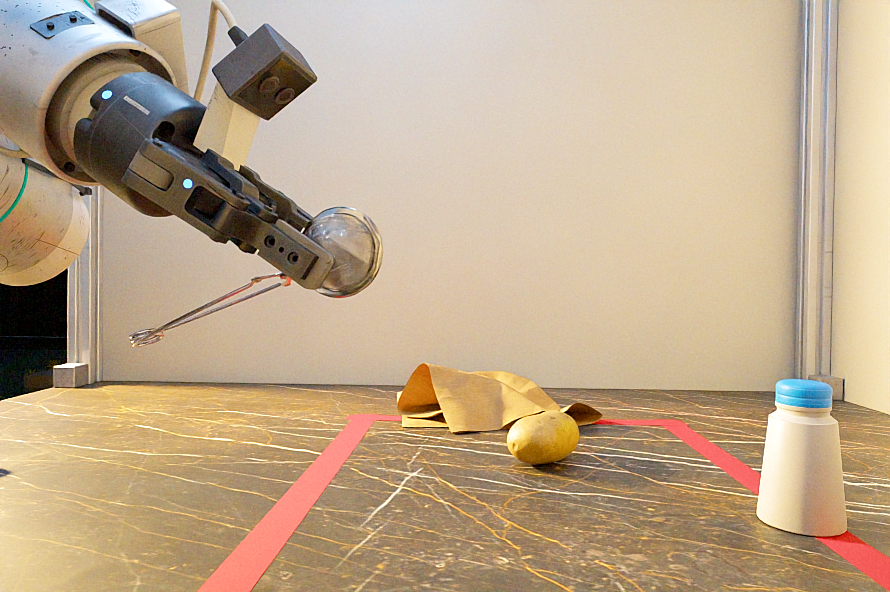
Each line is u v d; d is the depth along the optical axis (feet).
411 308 3.674
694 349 3.639
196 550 1.405
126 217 3.706
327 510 1.660
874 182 3.138
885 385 3.036
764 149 3.613
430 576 1.294
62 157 1.297
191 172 1.019
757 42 3.605
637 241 3.638
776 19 3.601
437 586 1.252
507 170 3.650
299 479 1.914
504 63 3.641
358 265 1.115
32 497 1.731
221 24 3.677
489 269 3.660
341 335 3.686
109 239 3.711
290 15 3.666
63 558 1.356
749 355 3.632
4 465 2.022
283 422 2.685
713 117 3.617
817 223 3.483
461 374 2.755
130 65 1.254
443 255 3.665
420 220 3.666
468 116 3.650
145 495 1.758
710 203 3.625
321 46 3.665
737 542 1.485
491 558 1.382
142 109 1.154
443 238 3.664
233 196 1.024
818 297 3.518
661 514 1.660
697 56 3.615
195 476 1.933
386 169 3.666
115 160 1.153
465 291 3.665
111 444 2.294
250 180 1.254
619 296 3.645
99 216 3.666
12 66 1.163
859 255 3.251
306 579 1.274
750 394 3.525
